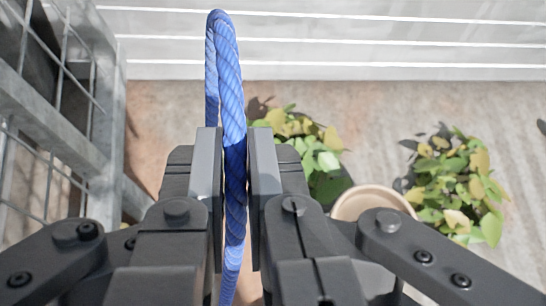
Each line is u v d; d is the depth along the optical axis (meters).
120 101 0.523
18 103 0.339
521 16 0.693
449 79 0.815
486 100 0.821
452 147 0.760
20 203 0.588
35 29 0.581
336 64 0.732
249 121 0.676
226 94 0.123
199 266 0.078
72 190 0.608
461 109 0.800
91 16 0.482
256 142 0.121
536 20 0.706
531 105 0.837
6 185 0.577
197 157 0.112
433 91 0.806
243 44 0.663
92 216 0.455
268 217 0.092
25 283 0.073
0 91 0.323
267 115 0.659
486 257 0.682
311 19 0.637
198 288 0.073
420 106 0.785
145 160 0.646
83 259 0.079
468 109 0.803
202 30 0.626
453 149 0.720
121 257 0.086
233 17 0.613
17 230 0.573
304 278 0.071
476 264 0.084
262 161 0.113
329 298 0.068
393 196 0.588
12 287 0.072
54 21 0.576
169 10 0.585
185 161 0.118
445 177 0.690
